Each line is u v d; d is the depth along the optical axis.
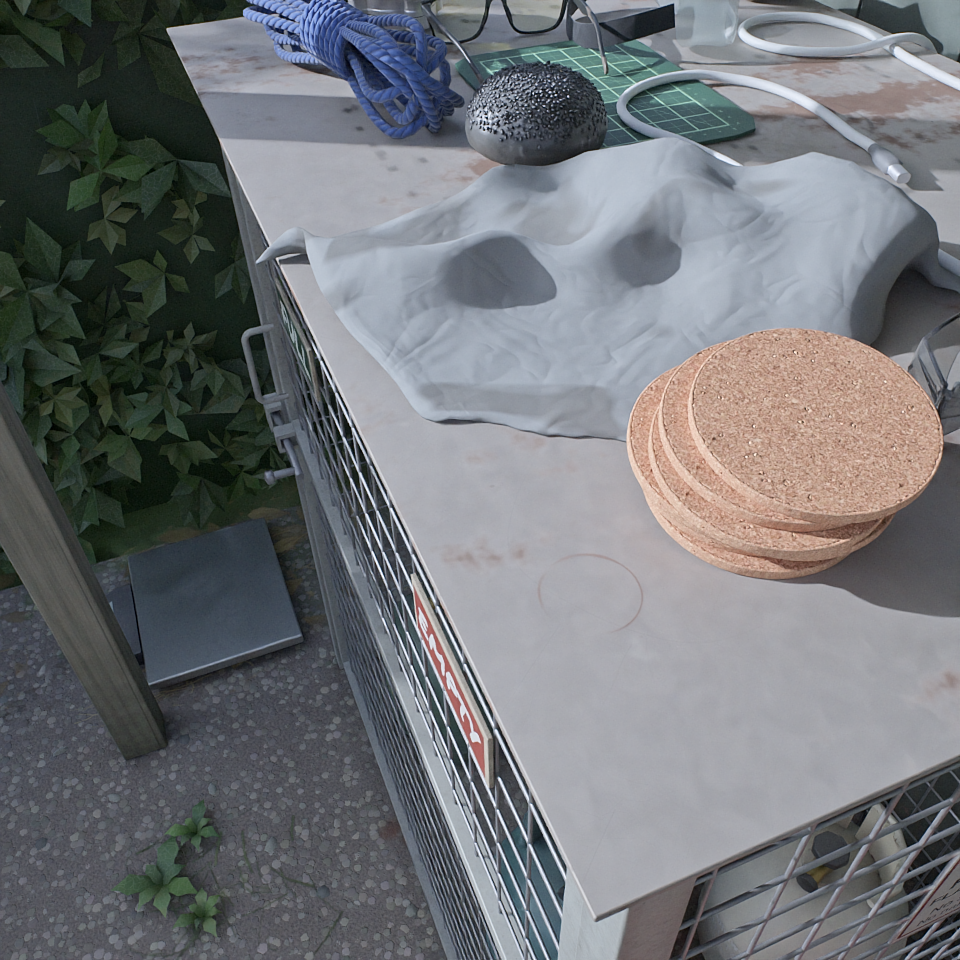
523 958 0.674
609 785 0.305
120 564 1.794
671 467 0.365
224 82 0.786
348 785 1.441
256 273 1.053
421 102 0.661
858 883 1.043
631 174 0.540
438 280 0.501
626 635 0.350
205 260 1.570
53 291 1.414
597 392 0.455
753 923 0.466
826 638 0.347
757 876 1.062
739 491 0.349
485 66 0.787
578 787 0.305
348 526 1.038
